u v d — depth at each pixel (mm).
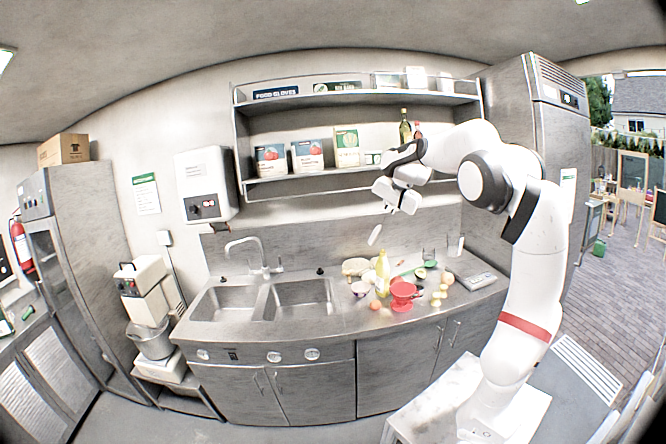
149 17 484
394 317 853
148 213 1232
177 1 468
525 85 655
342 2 673
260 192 1268
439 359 924
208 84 1111
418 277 1073
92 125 1062
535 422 227
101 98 916
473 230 1255
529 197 251
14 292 509
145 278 960
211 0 530
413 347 878
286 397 909
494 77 836
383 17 784
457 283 988
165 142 1160
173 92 1098
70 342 806
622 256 1294
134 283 880
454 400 435
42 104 533
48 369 470
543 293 228
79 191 840
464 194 356
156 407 979
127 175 1175
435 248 1408
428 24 803
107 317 902
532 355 210
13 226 583
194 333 815
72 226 767
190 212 1018
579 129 638
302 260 1358
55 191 649
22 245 650
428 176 689
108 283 995
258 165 1055
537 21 482
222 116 1161
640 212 1883
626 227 1801
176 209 1252
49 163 710
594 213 1782
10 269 502
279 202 1288
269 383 876
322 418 981
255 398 905
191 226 1281
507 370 219
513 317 263
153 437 714
